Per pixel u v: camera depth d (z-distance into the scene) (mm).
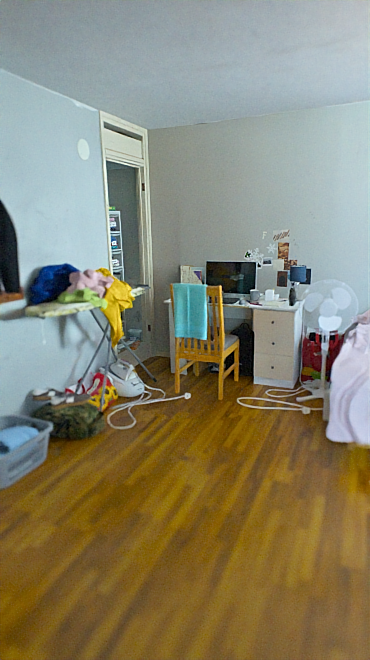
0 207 2461
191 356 3524
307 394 3554
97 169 3503
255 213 3916
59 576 1749
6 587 1704
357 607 1586
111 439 2860
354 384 2508
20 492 2309
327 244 3725
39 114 2872
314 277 3834
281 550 1862
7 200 2678
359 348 2957
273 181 3786
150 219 4355
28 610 1600
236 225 4014
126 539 1943
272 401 3425
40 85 2853
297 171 3687
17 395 2888
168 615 1565
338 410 2497
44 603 1627
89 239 3477
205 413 3228
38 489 2331
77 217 3316
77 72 2627
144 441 2824
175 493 2268
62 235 3173
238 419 3117
